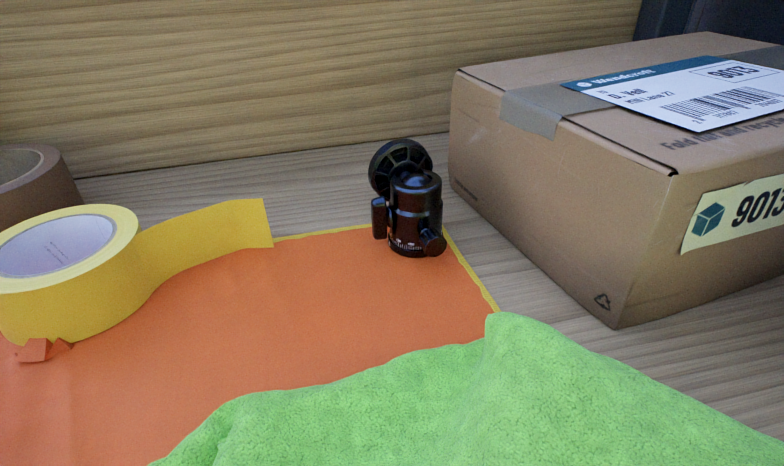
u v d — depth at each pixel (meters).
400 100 0.413
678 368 0.202
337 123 0.412
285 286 0.260
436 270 0.265
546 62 0.307
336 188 0.357
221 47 0.358
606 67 0.292
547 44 0.415
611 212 0.201
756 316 0.226
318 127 0.411
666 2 0.386
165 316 0.243
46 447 0.183
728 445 0.139
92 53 0.341
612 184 0.197
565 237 0.234
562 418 0.143
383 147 0.277
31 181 0.282
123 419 0.192
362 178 0.369
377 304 0.244
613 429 0.142
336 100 0.401
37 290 0.208
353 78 0.393
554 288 0.250
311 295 0.252
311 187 0.360
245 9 0.347
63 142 0.371
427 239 0.251
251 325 0.235
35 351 0.219
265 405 0.163
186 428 0.187
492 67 0.303
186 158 0.400
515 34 0.403
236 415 0.162
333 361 0.213
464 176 0.322
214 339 0.228
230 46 0.359
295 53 0.372
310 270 0.271
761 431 0.176
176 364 0.216
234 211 0.274
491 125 0.274
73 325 0.224
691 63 0.283
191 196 0.356
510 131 0.258
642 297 0.212
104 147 0.380
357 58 0.385
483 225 0.305
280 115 0.397
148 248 0.250
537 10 0.396
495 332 0.178
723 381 0.196
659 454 0.136
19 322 0.216
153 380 0.208
